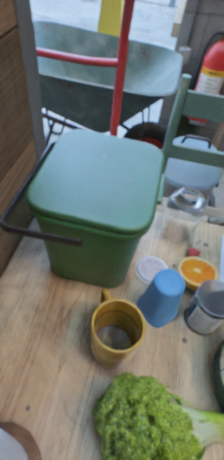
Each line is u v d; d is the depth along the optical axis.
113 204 0.411
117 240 0.415
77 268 0.511
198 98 0.876
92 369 0.457
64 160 0.466
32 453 0.377
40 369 0.451
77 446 0.395
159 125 1.704
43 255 0.586
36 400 0.424
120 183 0.442
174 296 0.445
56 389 0.435
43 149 0.623
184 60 1.735
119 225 0.386
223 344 0.463
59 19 3.887
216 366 0.452
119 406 0.348
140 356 0.476
